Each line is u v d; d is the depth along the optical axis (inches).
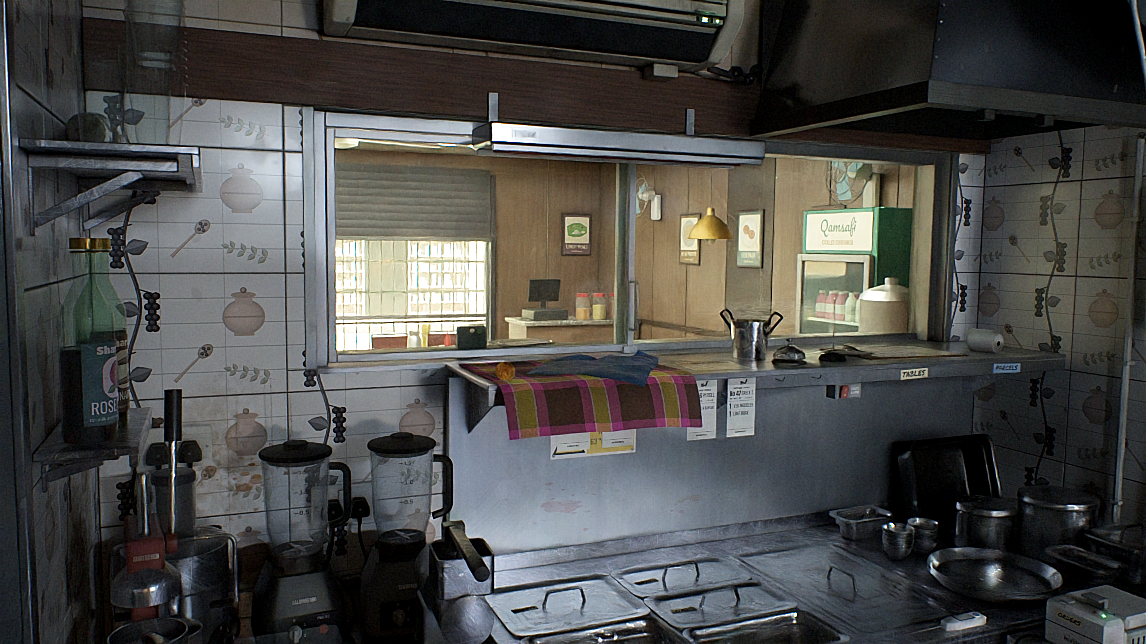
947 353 93.78
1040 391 100.90
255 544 77.12
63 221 57.89
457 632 57.43
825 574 85.11
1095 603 68.72
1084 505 87.06
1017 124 100.98
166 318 72.79
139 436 50.22
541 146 73.96
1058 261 98.37
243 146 74.03
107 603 72.80
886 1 77.38
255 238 75.01
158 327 72.61
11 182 40.44
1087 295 95.18
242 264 74.77
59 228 56.28
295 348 77.08
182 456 71.89
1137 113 79.36
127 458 72.50
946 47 71.11
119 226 70.84
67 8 61.47
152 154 47.32
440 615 57.58
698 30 81.70
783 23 91.99
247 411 75.93
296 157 75.78
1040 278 100.57
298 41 74.23
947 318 106.82
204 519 75.27
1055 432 99.20
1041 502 88.40
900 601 78.72
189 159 49.98
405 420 81.50
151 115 71.09
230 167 73.76
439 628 62.40
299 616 68.03
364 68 76.55
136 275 71.64
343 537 80.13
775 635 74.68
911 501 100.22
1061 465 98.58
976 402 109.44
